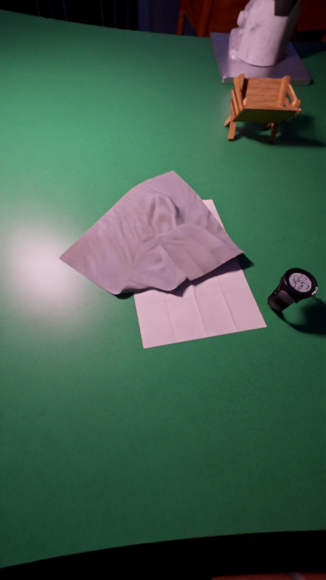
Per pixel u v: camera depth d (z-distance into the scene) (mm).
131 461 279
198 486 275
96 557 833
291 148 590
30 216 431
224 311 376
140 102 629
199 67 735
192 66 734
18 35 712
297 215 488
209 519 263
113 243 418
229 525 263
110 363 326
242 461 289
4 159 490
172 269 398
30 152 507
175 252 414
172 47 775
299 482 285
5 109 562
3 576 805
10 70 633
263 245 446
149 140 563
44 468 271
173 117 612
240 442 297
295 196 514
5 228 414
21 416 291
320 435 309
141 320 358
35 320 345
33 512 255
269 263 428
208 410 310
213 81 706
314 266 432
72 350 330
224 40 788
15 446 278
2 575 806
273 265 426
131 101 628
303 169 557
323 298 403
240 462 288
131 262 403
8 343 328
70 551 245
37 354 324
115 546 249
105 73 675
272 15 661
